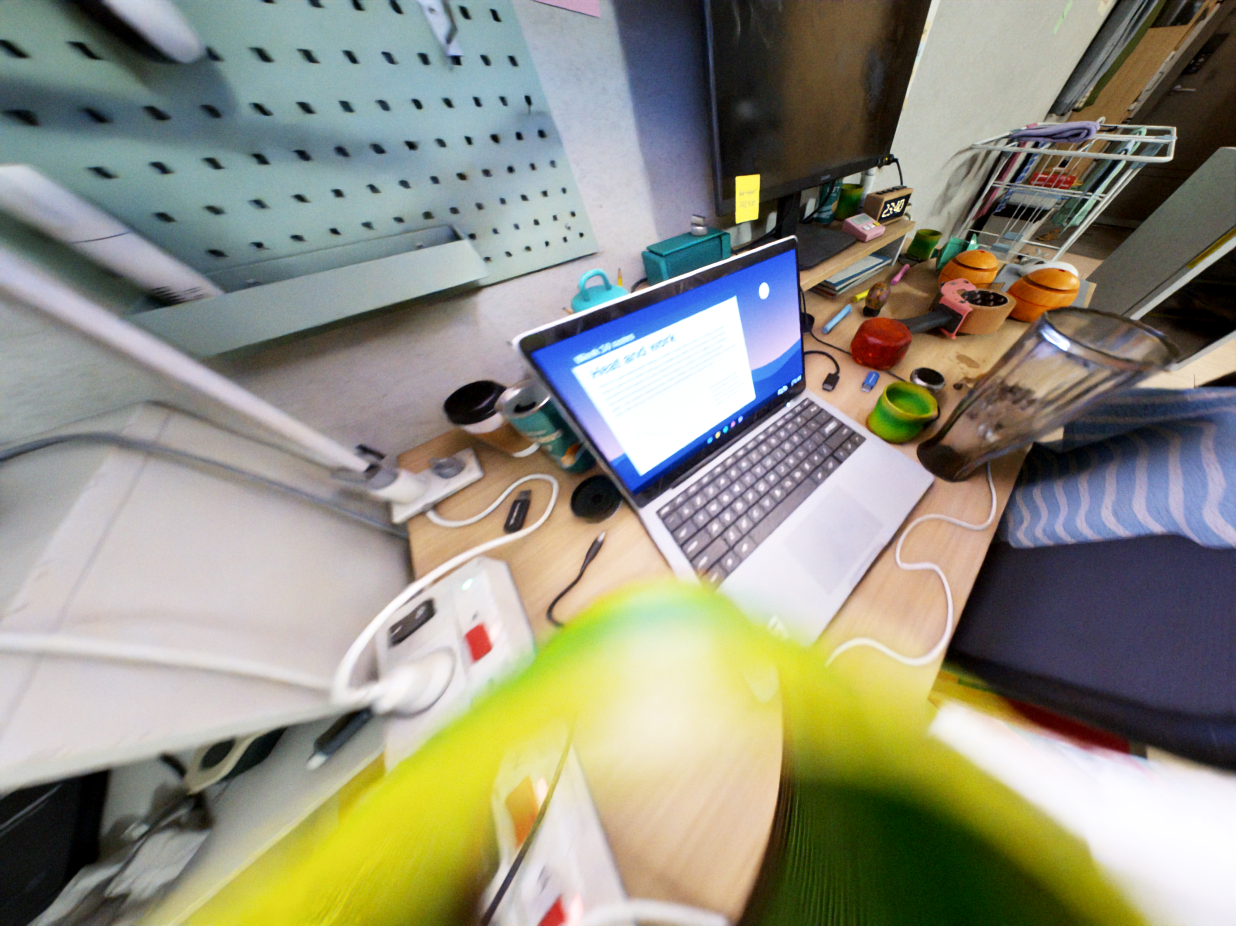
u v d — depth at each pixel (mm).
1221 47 2220
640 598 53
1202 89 2349
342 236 254
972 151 1257
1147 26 1725
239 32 184
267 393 284
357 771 285
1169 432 278
